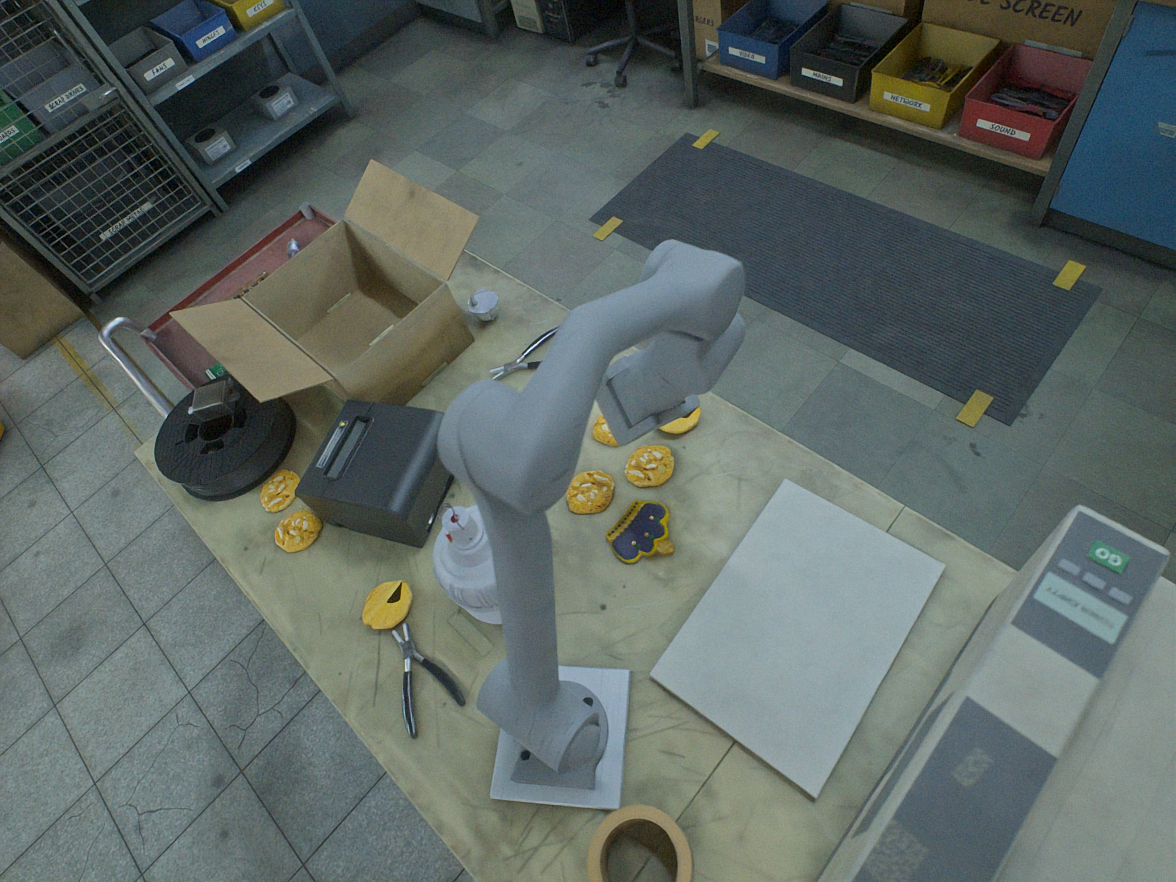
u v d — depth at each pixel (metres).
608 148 2.847
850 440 1.940
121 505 2.282
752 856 0.681
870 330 2.124
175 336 1.495
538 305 1.137
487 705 0.669
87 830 1.728
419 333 1.022
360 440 0.906
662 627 0.819
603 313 0.457
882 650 0.751
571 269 2.501
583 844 0.712
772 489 0.889
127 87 2.621
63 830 1.739
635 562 0.869
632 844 0.705
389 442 0.894
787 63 2.639
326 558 0.950
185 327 0.983
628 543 0.874
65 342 2.802
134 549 2.175
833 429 1.968
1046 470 1.793
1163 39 1.666
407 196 1.075
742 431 0.943
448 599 0.886
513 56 3.380
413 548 0.935
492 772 0.765
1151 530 1.667
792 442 0.920
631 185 2.690
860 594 0.787
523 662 0.578
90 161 3.013
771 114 2.782
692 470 0.924
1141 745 0.502
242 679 1.875
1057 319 2.029
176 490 1.063
